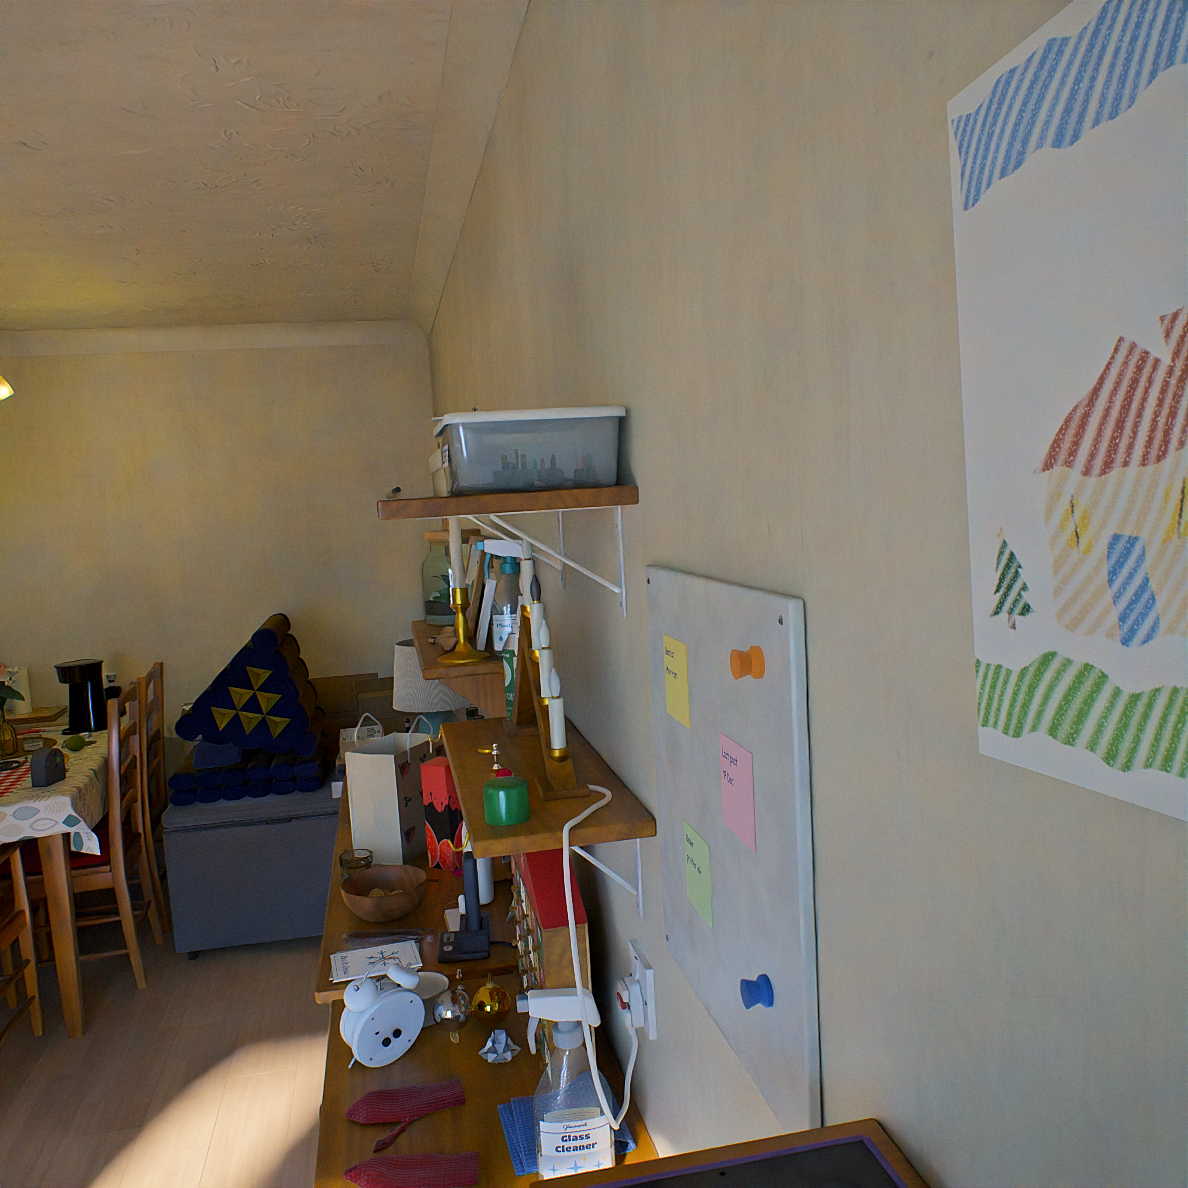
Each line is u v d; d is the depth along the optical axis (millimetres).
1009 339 436
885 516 561
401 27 1744
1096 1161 424
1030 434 427
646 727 1142
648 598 1039
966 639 492
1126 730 384
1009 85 422
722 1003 895
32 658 4482
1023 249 422
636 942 1276
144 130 2139
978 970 504
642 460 1067
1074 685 412
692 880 956
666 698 996
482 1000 1555
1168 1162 382
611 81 1069
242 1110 2778
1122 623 382
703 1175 567
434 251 3265
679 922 1019
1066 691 417
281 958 3707
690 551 925
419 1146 1289
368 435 4675
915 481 527
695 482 894
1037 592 431
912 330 518
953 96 466
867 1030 635
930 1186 569
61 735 3999
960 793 508
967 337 467
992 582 463
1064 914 433
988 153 440
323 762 4079
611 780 1286
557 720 1236
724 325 790
